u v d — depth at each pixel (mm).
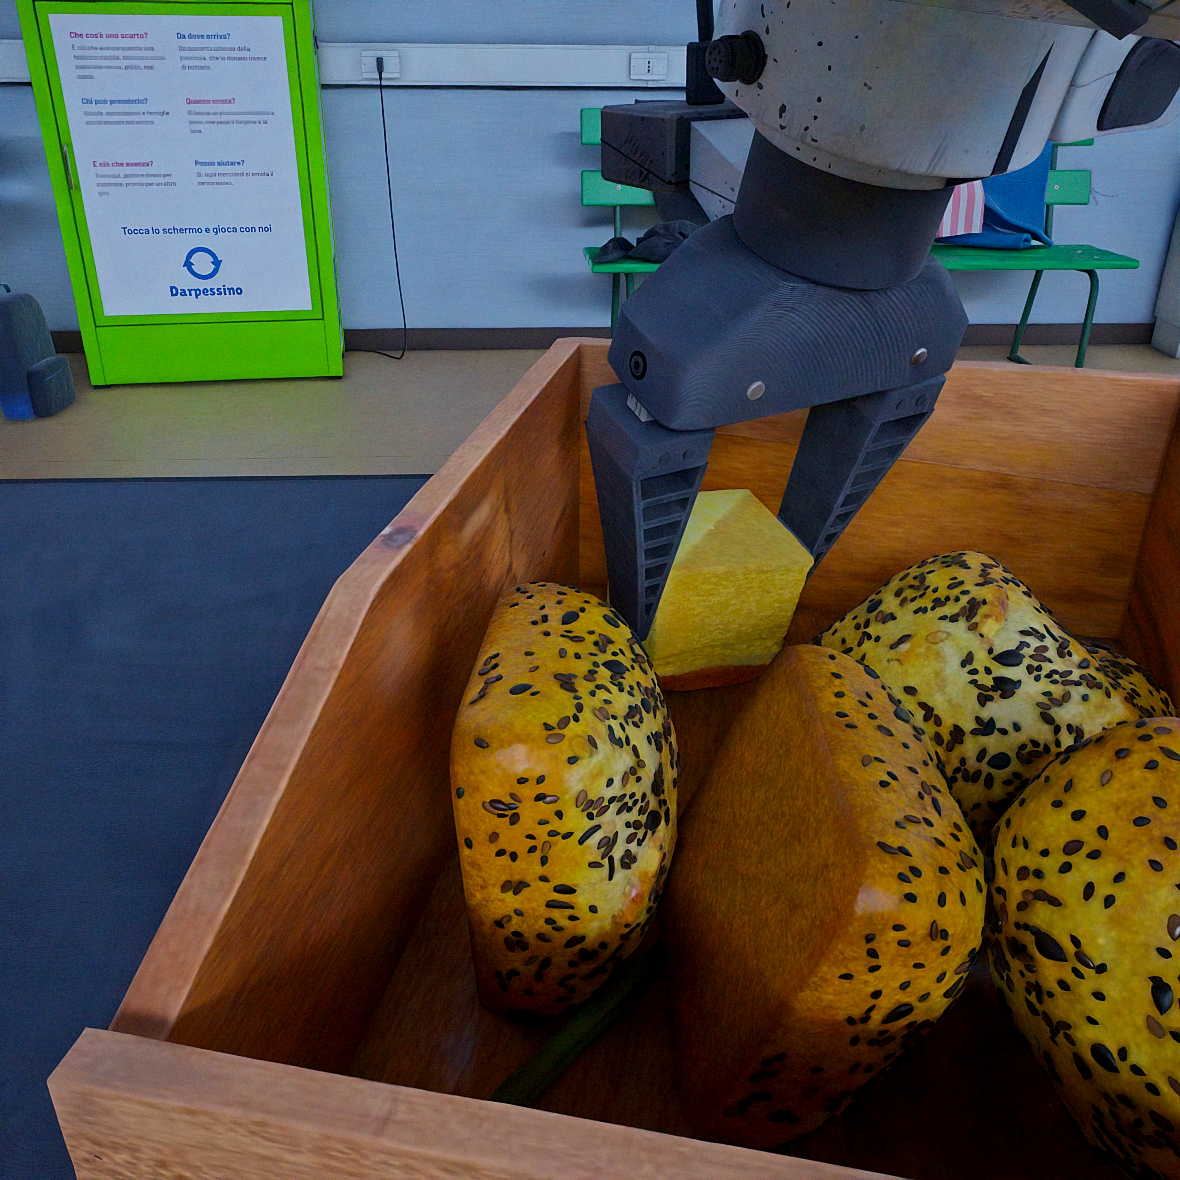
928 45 238
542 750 246
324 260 3596
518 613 294
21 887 339
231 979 206
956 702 291
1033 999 221
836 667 264
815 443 394
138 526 577
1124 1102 201
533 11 3647
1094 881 206
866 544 468
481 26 3656
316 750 234
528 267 4014
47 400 3363
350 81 3652
